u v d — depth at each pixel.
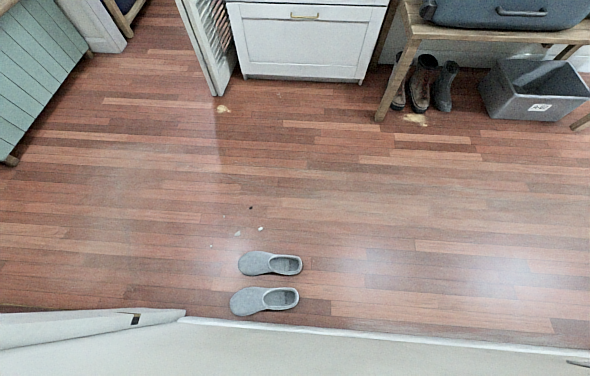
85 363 0.312
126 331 0.563
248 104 1.410
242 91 1.461
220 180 1.175
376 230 1.053
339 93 1.447
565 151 1.239
